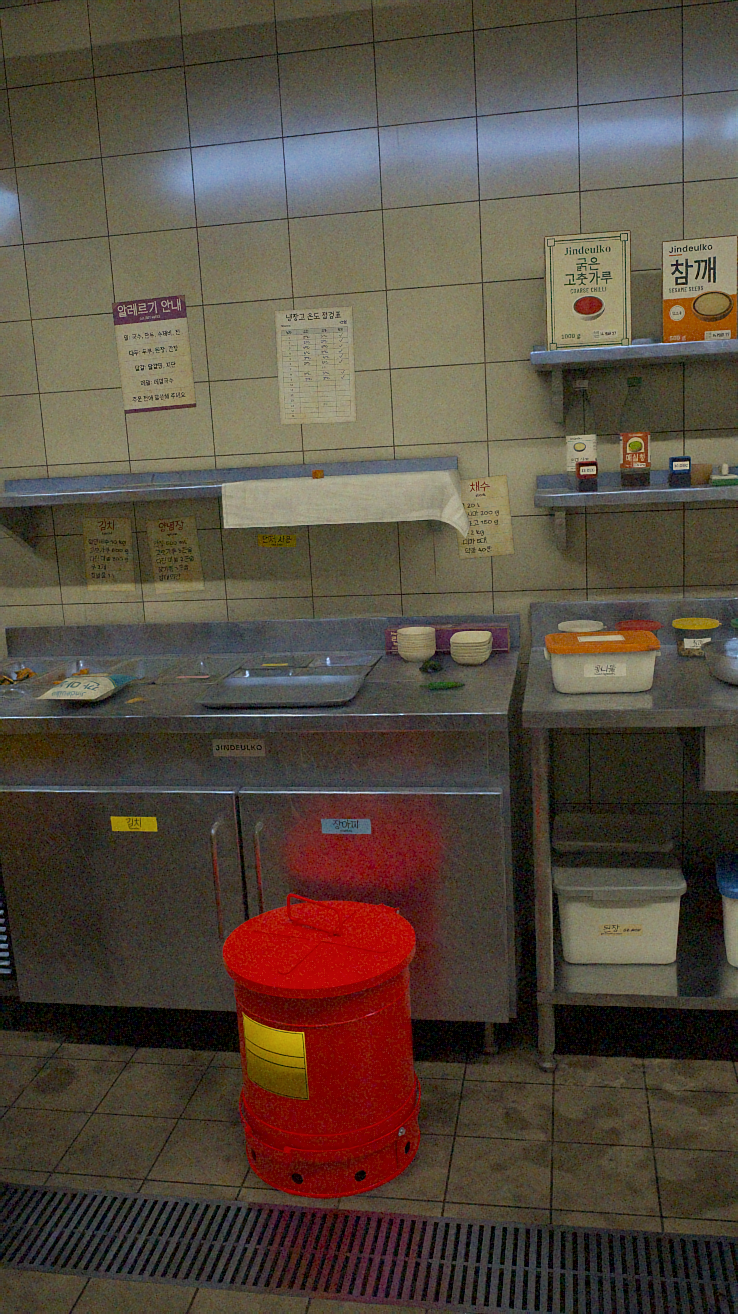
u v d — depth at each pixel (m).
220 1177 2.135
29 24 2.821
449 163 2.713
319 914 2.260
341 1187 2.058
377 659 2.837
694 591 2.823
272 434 2.932
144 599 3.093
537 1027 2.615
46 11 2.806
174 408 2.963
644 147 2.628
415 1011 2.407
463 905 2.335
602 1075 2.404
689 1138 2.172
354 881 2.368
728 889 2.393
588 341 2.572
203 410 2.951
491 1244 1.969
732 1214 1.954
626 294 2.540
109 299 2.934
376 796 2.319
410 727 2.280
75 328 2.966
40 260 2.944
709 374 2.709
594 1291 1.795
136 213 2.874
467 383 2.816
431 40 2.661
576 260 2.538
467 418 2.834
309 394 2.891
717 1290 1.790
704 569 2.807
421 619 2.941
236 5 2.723
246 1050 2.094
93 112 2.839
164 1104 2.386
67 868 2.486
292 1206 2.041
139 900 2.471
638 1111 2.269
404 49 2.676
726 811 2.926
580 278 2.546
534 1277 1.834
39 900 2.517
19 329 2.994
